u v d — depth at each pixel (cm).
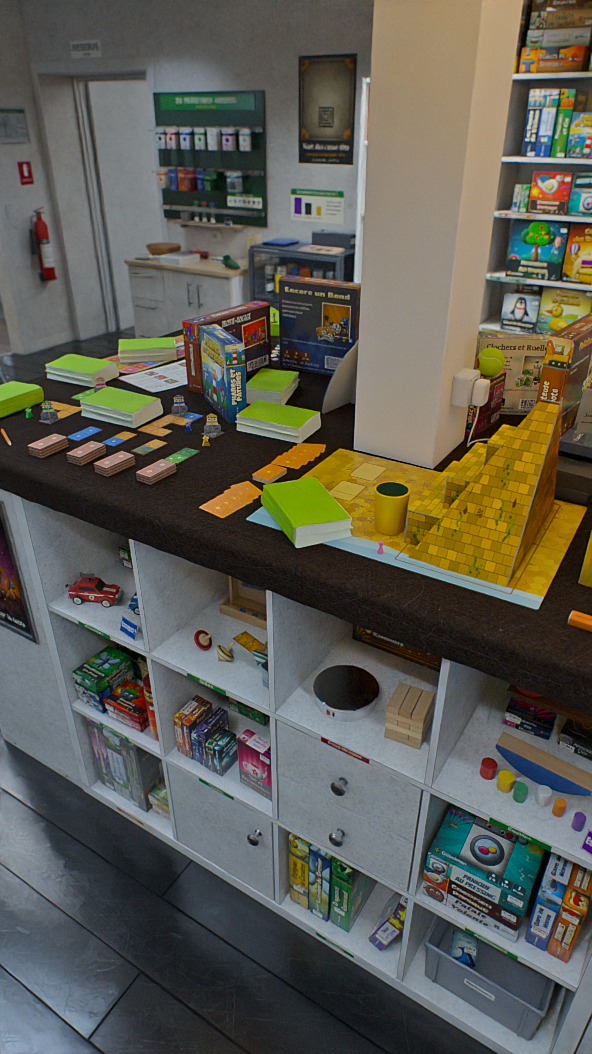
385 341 145.3
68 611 173.1
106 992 165.6
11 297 587.7
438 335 138.5
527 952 136.3
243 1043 156.5
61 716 200.7
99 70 511.6
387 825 140.0
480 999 156.1
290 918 179.3
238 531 128.9
